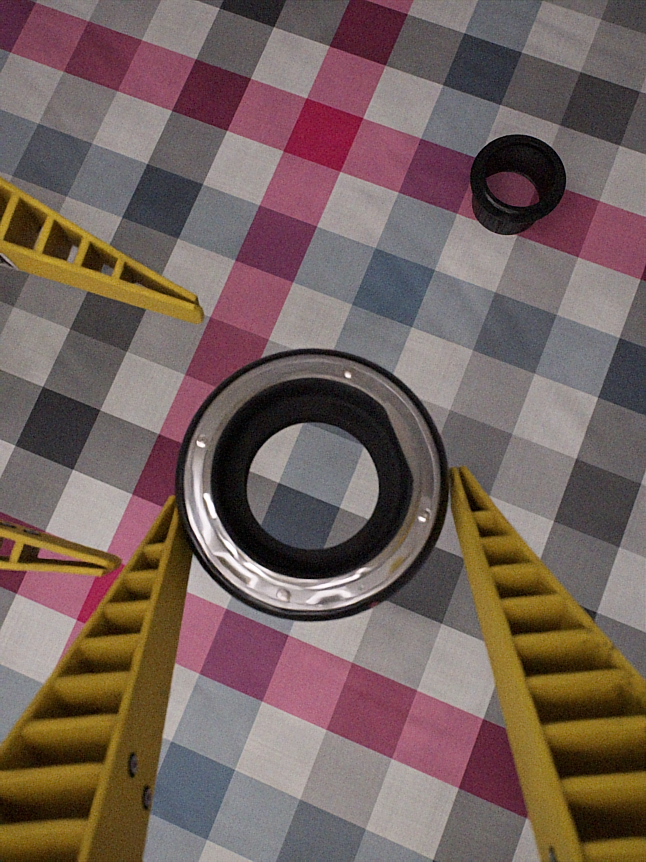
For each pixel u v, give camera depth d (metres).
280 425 0.191
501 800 0.471
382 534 0.178
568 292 0.522
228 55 0.562
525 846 0.466
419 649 0.487
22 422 0.523
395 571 0.171
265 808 0.476
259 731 0.483
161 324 0.530
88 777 0.120
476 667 0.484
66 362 0.529
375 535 0.178
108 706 0.140
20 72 0.567
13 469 0.518
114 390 0.524
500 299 0.523
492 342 0.518
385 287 0.528
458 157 0.542
